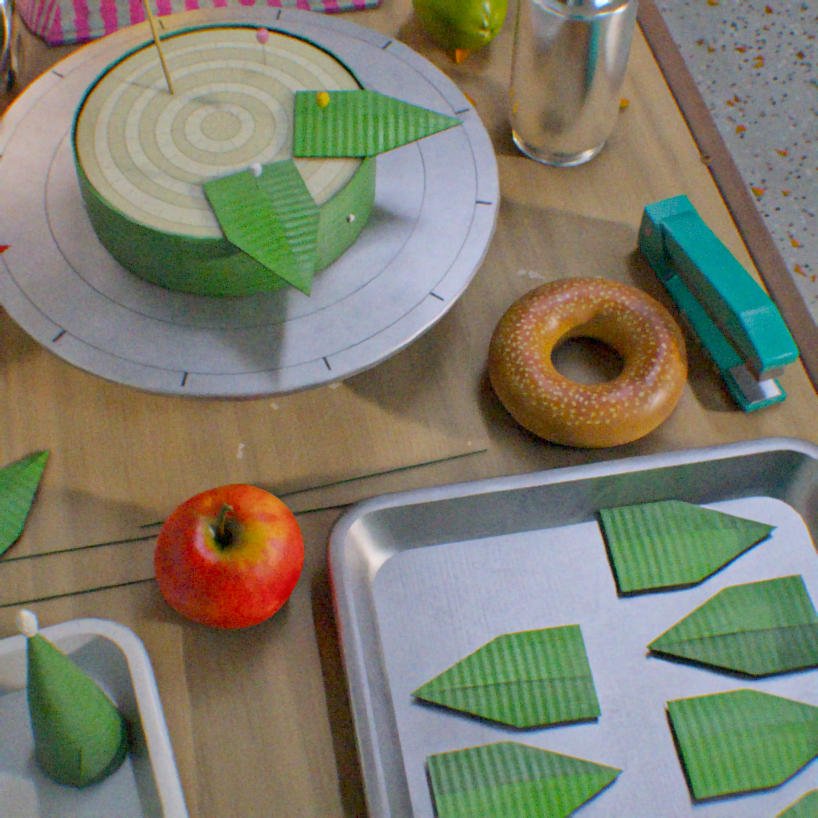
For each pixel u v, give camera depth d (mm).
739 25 2203
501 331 735
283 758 634
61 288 701
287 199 674
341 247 710
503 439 732
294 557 642
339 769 631
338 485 715
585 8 745
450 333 771
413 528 689
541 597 680
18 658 643
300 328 689
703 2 2233
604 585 684
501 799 616
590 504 700
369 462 723
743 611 669
